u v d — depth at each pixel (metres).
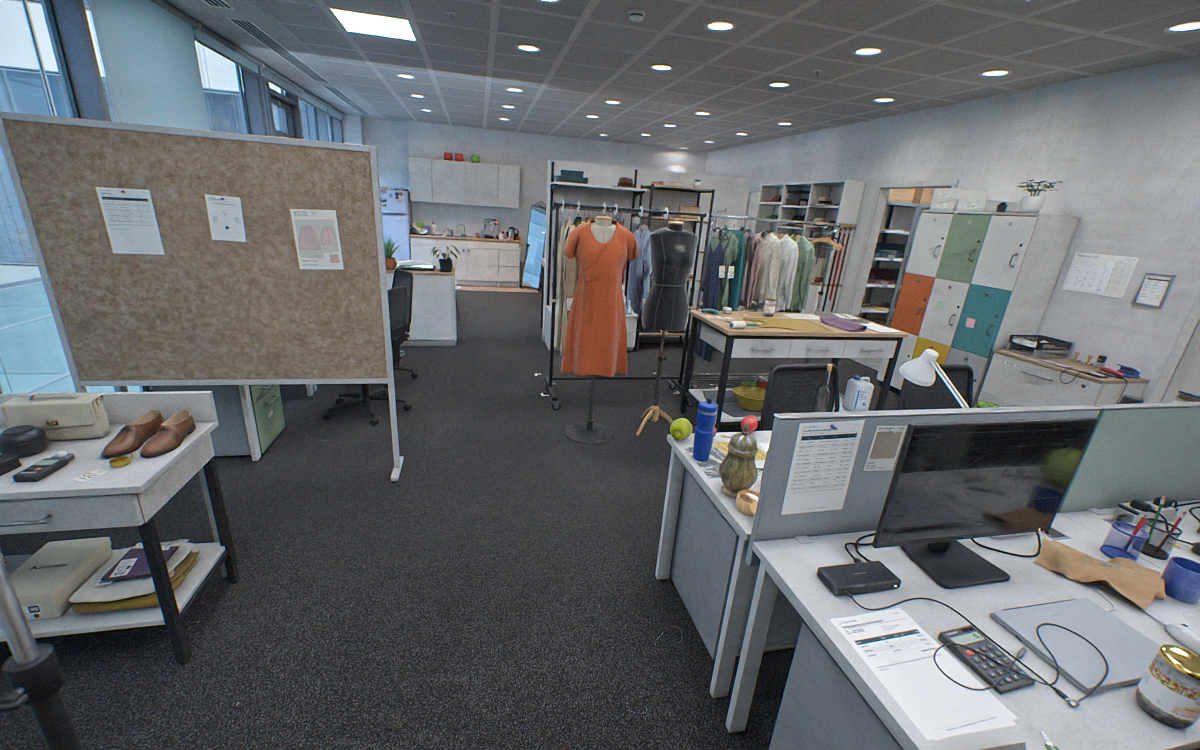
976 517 1.379
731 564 1.787
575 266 3.859
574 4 3.246
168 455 1.693
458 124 9.070
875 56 3.810
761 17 3.231
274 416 3.350
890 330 3.850
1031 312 4.210
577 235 3.287
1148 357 3.598
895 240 7.724
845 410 4.080
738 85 4.947
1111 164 3.795
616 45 4.001
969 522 1.380
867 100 5.159
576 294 3.439
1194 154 3.355
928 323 4.833
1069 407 1.615
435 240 9.305
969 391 2.716
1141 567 1.438
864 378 4.023
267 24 4.119
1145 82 3.597
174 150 2.326
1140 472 1.799
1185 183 3.400
